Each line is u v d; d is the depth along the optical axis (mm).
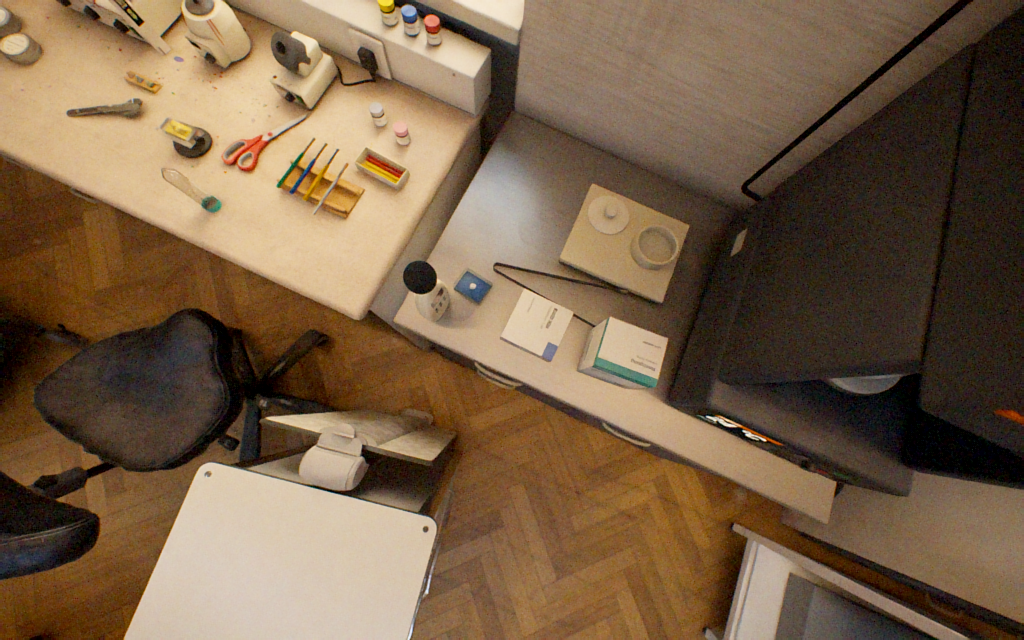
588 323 730
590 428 1483
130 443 810
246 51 785
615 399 712
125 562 1254
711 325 666
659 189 827
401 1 933
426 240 904
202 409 875
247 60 792
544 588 1340
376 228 730
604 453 1465
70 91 742
